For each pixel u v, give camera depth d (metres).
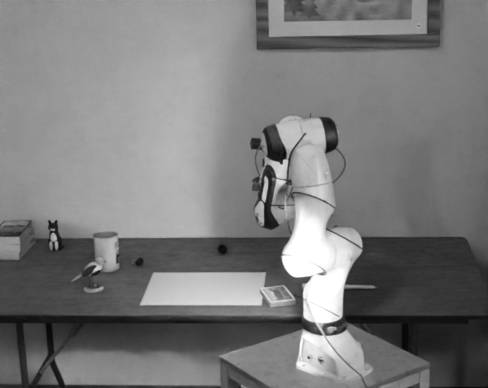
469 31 3.834
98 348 4.310
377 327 4.204
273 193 3.188
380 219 4.069
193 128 4.008
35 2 3.903
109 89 3.984
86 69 3.967
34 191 4.125
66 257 3.938
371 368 2.958
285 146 2.917
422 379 2.998
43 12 3.913
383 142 3.978
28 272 3.797
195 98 3.973
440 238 4.031
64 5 3.900
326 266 2.893
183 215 4.115
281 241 4.047
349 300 3.469
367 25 3.830
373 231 4.085
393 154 3.989
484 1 3.799
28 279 3.730
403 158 3.991
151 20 3.896
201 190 4.080
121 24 3.907
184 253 3.946
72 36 3.933
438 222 4.058
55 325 4.291
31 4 3.907
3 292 3.618
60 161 4.081
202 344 4.275
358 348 2.950
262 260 3.852
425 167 3.996
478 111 3.920
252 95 3.956
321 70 3.911
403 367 2.975
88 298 3.546
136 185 4.091
